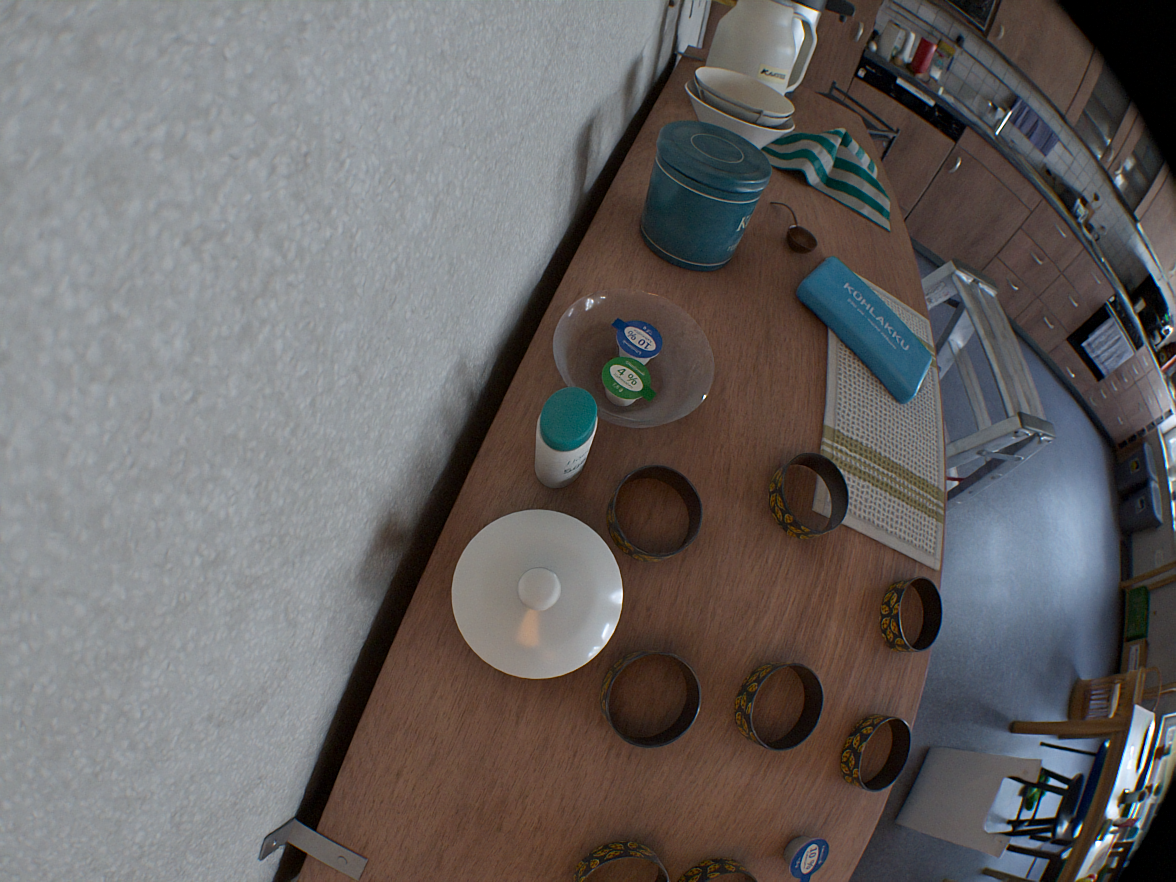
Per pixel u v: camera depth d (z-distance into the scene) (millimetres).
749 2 322
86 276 55
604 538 317
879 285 406
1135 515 873
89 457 71
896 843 806
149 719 103
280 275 113
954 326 763
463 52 130
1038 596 1035
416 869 239
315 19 66
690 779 259
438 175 167
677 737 248
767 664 278
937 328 1476
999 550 1126
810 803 242
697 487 328
